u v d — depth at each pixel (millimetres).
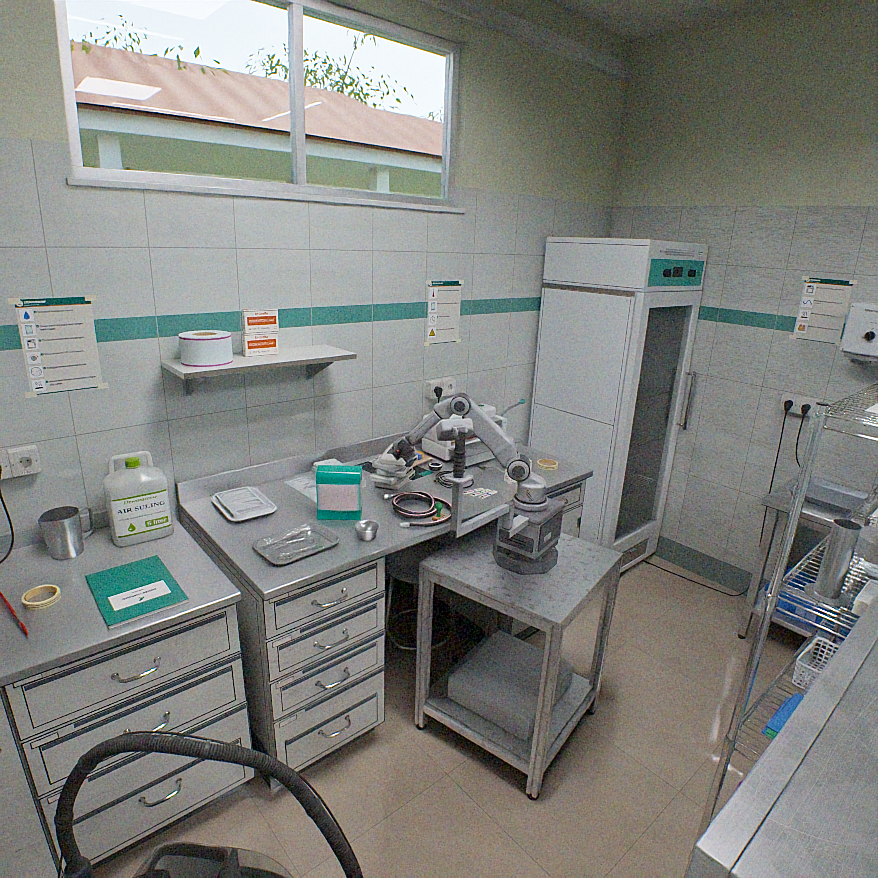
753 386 3002
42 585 1598
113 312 1845
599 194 3315
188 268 1962
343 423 2566
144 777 1629
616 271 2793
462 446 1544
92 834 1563
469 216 2721
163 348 1979
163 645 1563
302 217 2182
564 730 2109
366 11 2152
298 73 2069
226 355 1933
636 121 3206
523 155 2842
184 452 2127
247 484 2303
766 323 2894
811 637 1870
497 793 2000
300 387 2376
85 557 1786
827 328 2687
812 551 1503
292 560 1757
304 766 1951
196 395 2100
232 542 1879
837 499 2633
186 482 2133
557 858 1779
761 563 2716
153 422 2023
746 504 3143
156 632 1539
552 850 1804
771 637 2877
